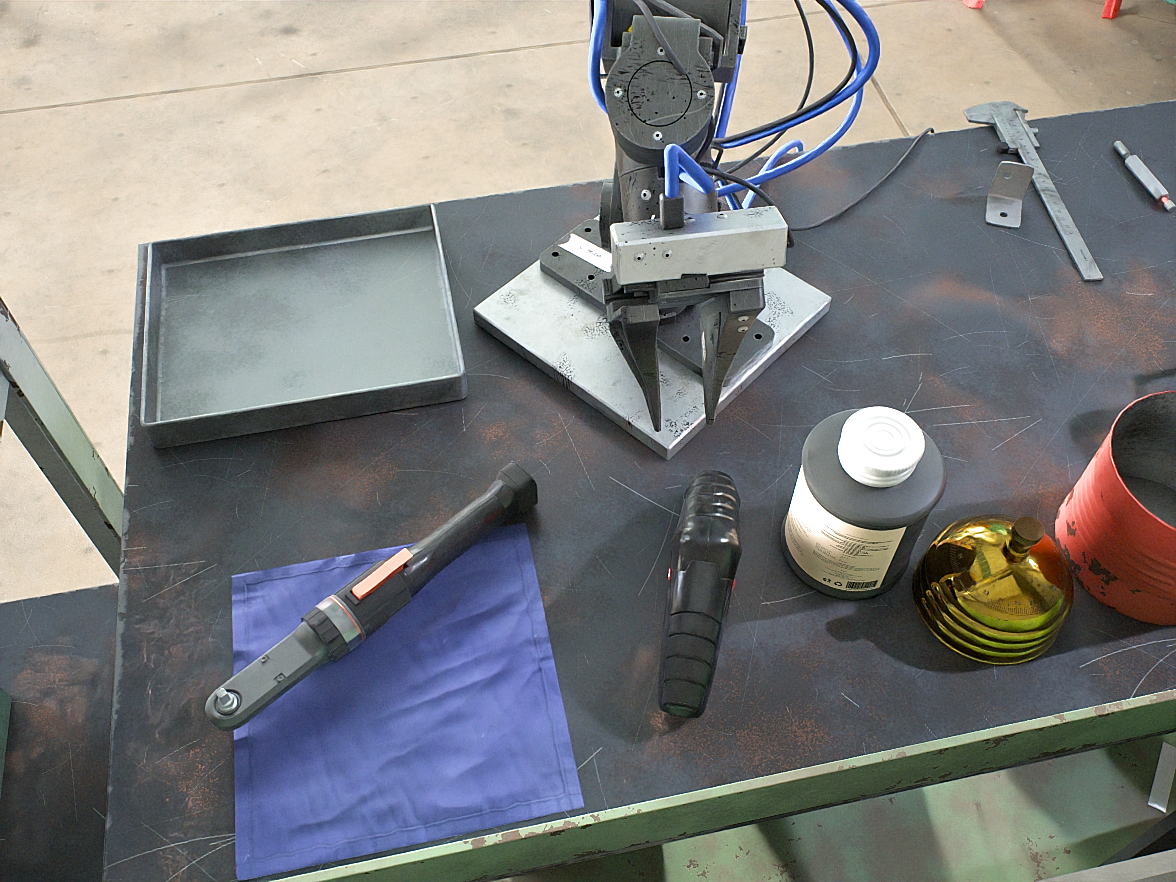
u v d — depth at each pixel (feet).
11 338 2.560
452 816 2.109
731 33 2.042
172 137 7.509
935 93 7.801
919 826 4.162
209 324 2.877
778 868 4.069
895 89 7.830
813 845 4.120
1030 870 4.064
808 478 2.201
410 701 2.251
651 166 2.043
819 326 2.889
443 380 2.658
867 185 3.231
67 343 6.361
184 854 2.069
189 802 2.129
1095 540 2.321
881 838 4.135
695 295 1.997
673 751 2.190
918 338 2.862
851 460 2.144
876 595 2.390
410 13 8.422
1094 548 2.335
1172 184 3.232
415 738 2.204
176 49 8.137
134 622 2.365
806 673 2.291
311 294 2.944
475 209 3.169
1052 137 3.366
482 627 2.353
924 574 2.352
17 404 2.810
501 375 2.787
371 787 2.143
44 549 5.517
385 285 2.964
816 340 2.859
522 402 2.734
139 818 2.110
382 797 2.132
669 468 2.611
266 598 2.397
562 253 2.931
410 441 2.660
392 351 2.819
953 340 2.858
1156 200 3.179
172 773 2.164
